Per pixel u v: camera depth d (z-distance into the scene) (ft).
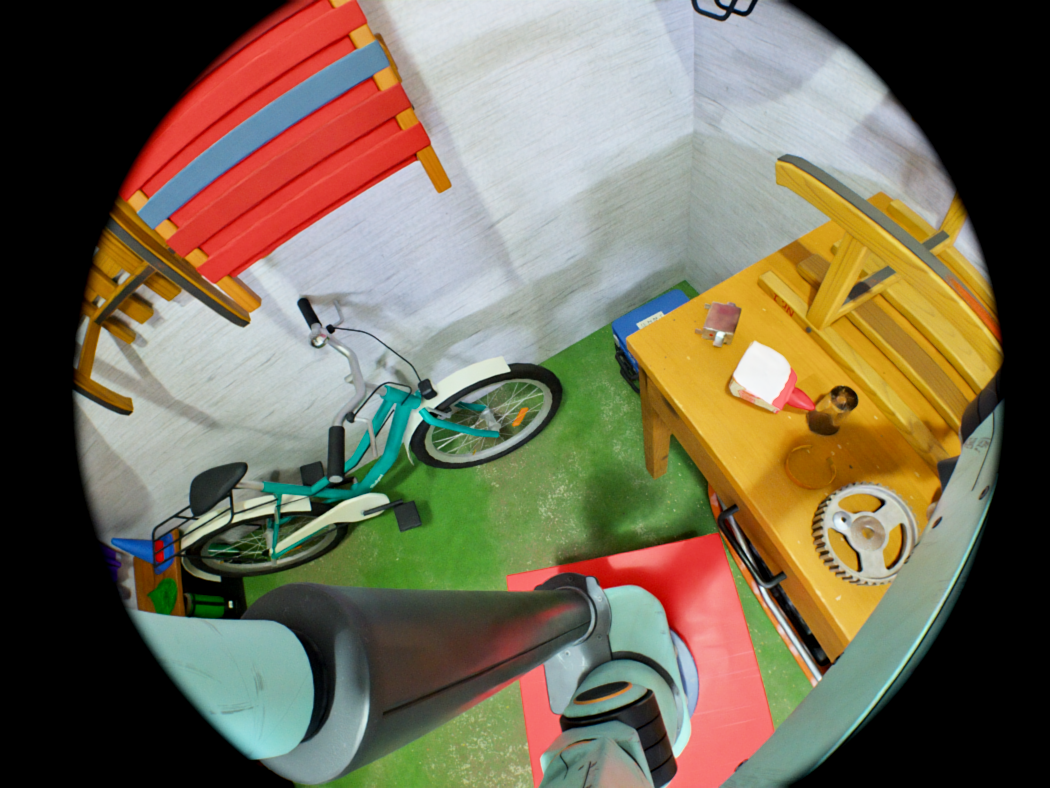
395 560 4.659
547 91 2.712
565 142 3.093
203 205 1.438
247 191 1.470
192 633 0.211
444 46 2.223
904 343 1.648
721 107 2.999
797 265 2.043
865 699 0.197
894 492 1.395
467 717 3.736
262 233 1.610
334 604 0.319
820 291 1.639
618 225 4.046
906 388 1.633
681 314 2.096
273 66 1.209
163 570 4.190
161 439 3.448
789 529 1.542
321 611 0.318
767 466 1.669
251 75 1.194
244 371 3.374
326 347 3.609
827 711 0.226
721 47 2.602
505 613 0.621
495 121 2.735
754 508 1.640
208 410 3.488
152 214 1.343
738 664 1.663
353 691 0.283
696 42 2.781
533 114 2.808
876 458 1.556
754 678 1.620
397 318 3.728
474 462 4.634
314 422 4.288
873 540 1.377
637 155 3.472
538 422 4.617
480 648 0.482
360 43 1.283
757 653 3.375
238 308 2.192
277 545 3.896
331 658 0.298
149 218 1.346
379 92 1.435
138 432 3.250
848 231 1.330
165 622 0.202
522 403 5.138
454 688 0.406
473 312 4.099
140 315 2.430
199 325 2.853
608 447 4.597
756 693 1.591
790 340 1.880
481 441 5.053
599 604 1.375
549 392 4.182
